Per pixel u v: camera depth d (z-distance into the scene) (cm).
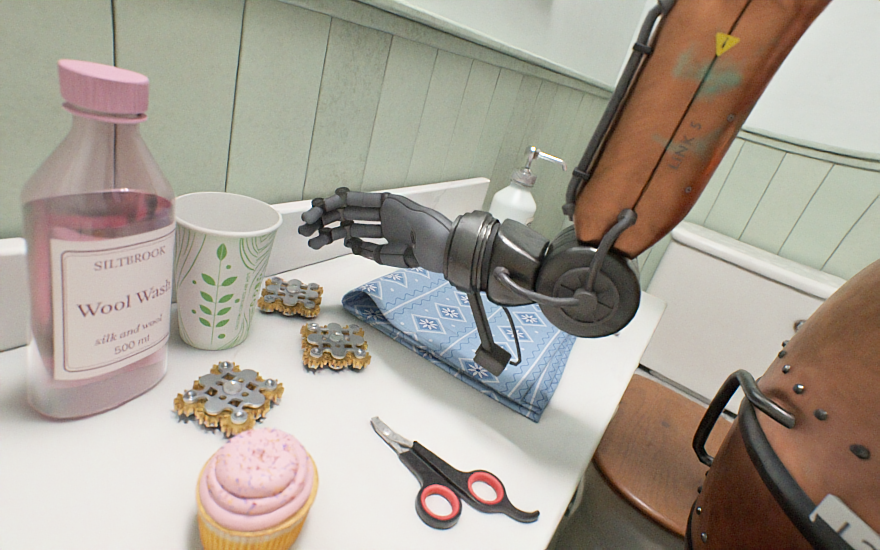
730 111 25.9
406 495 30.3
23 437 27.7
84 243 24.7
